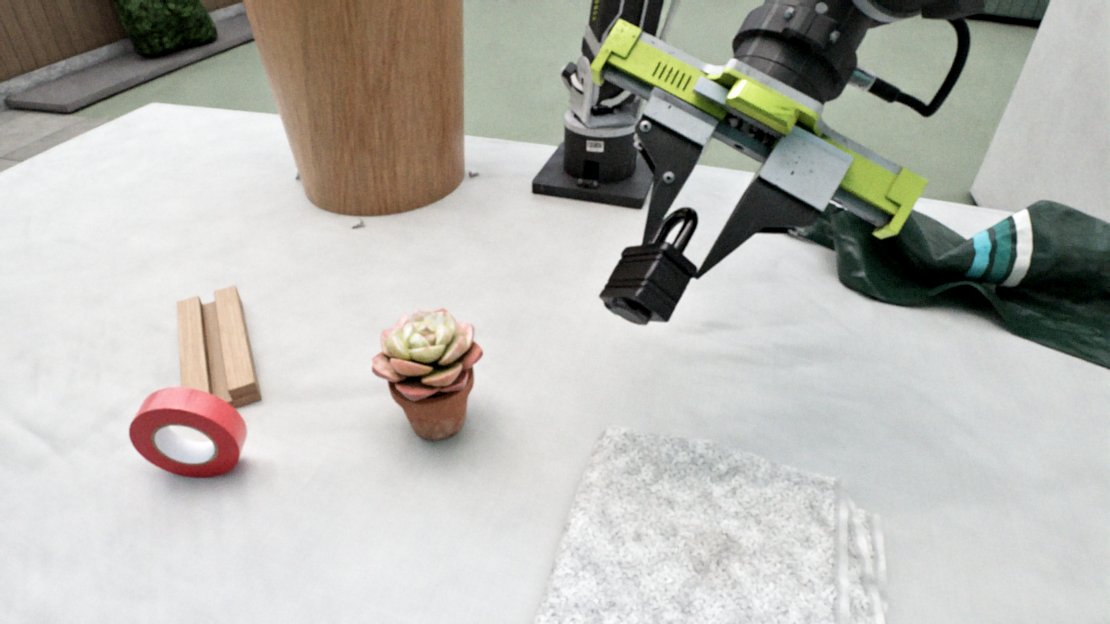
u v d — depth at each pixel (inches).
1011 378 18.48
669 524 14.13
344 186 26.81
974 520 14.48
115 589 13.49
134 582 13.65
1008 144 81.78
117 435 17.37
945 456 16.14
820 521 14.02
